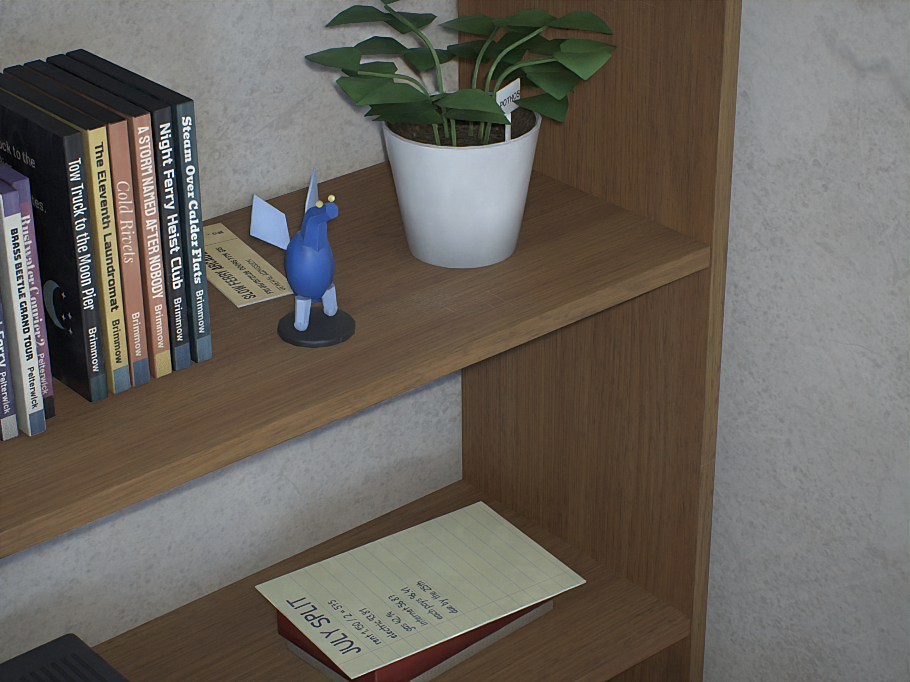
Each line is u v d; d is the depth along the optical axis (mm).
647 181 1587
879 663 1638
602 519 1767
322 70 1670
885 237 1493
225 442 1298
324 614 1644
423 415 1895
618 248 1551
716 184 1530
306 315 1414
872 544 1602
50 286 1335
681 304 1601
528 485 1837
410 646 1604
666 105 1544
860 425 1572
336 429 1827
